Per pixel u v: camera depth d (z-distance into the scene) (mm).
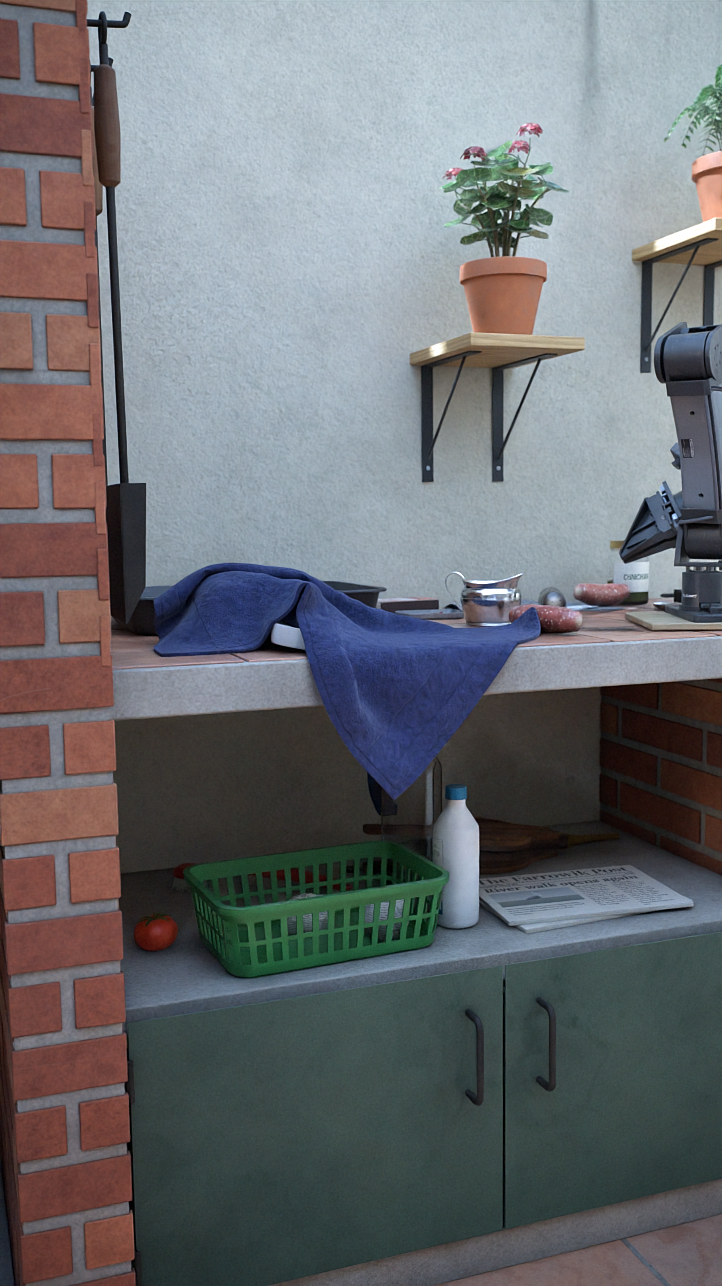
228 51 1911
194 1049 1438
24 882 1246
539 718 2229
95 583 1241
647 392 2235
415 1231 1568
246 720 2036
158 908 1805
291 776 2074
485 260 1878
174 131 1895
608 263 2179
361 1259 1545
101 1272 1321
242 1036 1457
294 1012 1477
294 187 1970
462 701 1466
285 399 2002
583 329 2176
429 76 2028
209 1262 1473
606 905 1755
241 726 2034
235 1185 1474
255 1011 1460
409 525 2100
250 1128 1473
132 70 1864
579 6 2108
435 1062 1552
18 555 1210
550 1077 1569
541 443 2171
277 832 2076
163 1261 1453
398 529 2094
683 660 1586
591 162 2147
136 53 1864
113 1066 1298
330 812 2106
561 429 2182
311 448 2026
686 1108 1697
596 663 1542
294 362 2000
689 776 2006
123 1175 1315
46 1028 1270
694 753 1991
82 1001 1278
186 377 1942
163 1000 1462
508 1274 1625
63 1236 1299
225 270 1945
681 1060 1685
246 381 1976
